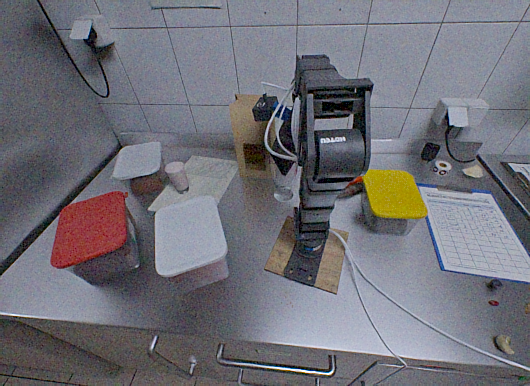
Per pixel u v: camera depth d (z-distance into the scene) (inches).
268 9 27.19
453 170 33.77
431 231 26.47
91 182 34.40
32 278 24.11
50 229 28.51
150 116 38.31
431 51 28.47
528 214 27.99
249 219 28.64
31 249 26.58
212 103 35.73
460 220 27.38
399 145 35.93
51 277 24.12
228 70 32.22
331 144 11.74
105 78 31.45
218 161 36.94
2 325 25.49
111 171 36.07
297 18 27.54
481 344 18.90
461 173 33.27
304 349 19.56
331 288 22.02
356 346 19.07
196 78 33.39
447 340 19.17
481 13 25.61
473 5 25.23
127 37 30.66
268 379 36.28
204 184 33.28
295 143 16.81
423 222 27.52
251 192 31.91
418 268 23.57
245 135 29.43
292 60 30.60
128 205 30.92
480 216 27.69
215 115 37.04
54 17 29.91
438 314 20.55
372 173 27.77
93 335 27.36
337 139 11.83
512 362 17.82
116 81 34.85
